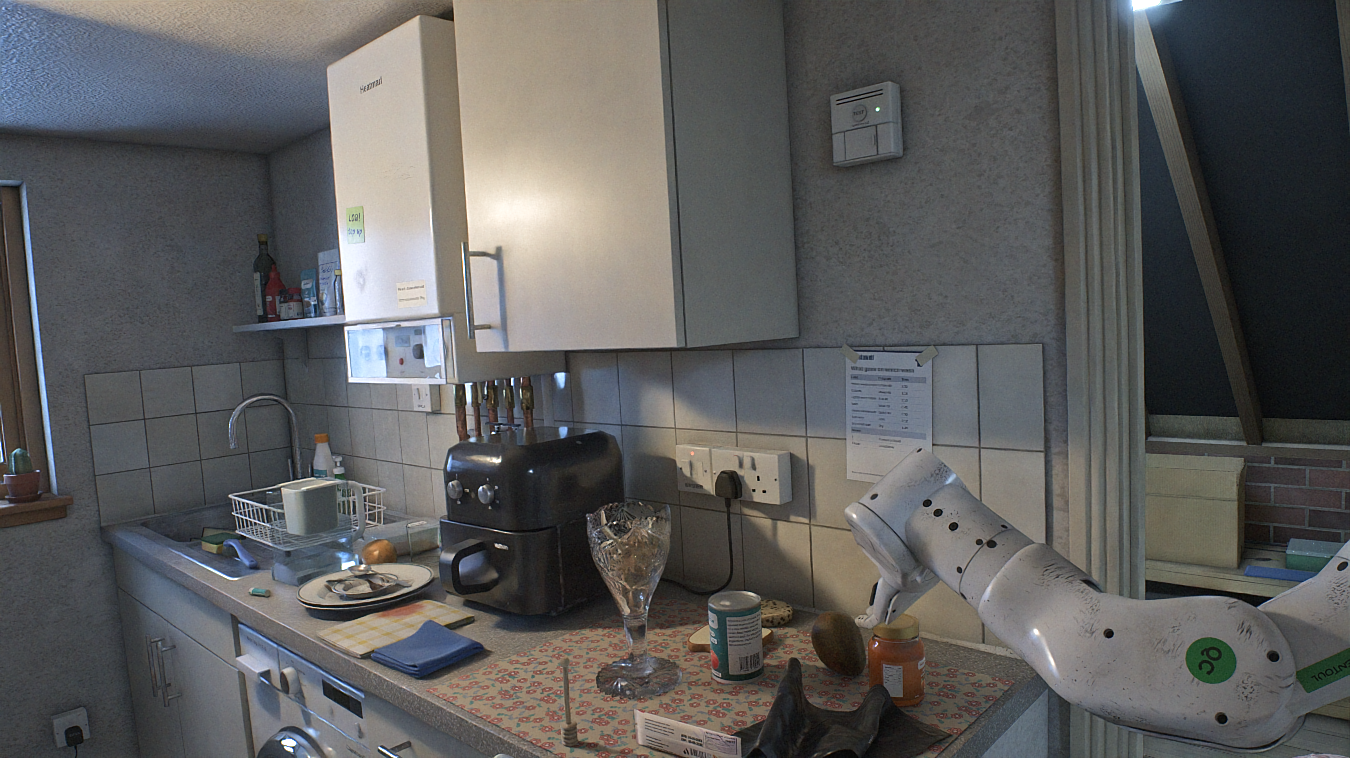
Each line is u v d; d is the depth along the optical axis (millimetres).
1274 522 3086
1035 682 1143
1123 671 566
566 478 1475
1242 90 2000
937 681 1140
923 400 1267
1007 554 679
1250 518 3140
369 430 2463
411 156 1613
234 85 2009
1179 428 3308
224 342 2701
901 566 750
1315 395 2874
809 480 1424
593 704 1134
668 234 1187
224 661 1853
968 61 1176
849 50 1301
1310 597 535
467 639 1340
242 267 2740
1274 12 1804
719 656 1178
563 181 1328
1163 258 2603
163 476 2566
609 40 1229
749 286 1314
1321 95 1929
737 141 1289
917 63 1228
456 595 1552
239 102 2157
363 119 1726
